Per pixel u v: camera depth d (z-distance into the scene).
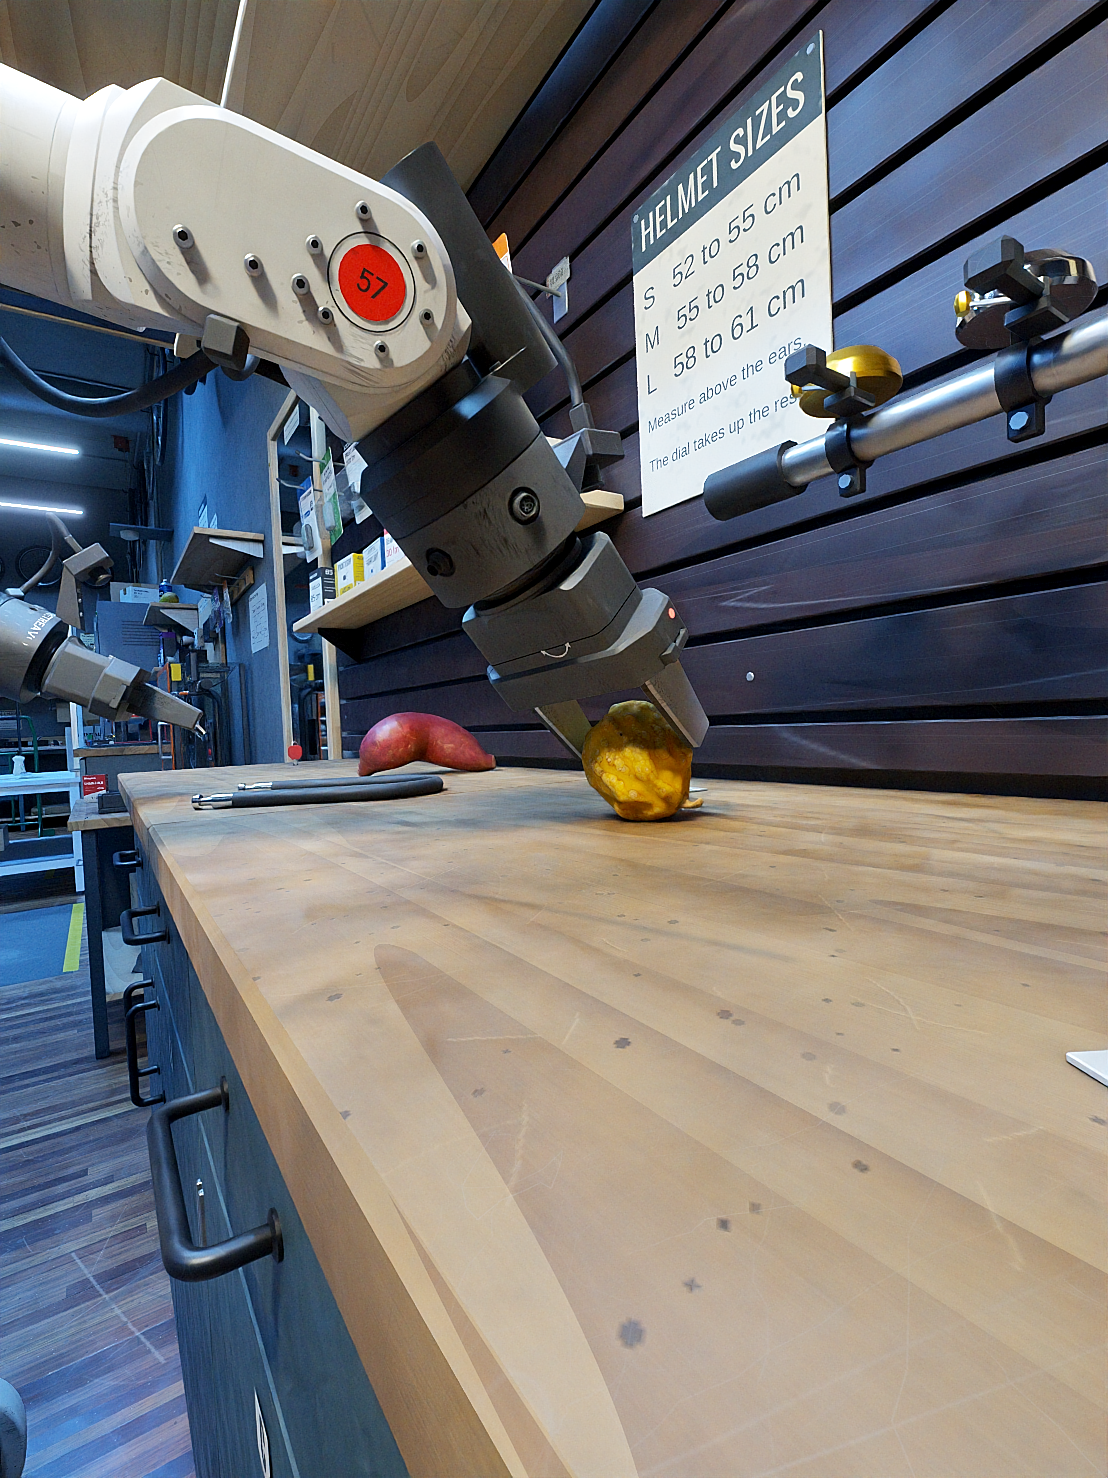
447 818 0.444
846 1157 0.091
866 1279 0.071
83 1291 1.125
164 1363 0.989
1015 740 0.413
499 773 0.831
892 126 0.454
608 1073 0.115
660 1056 0.120
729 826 0.363
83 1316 1.076
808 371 0.310
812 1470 0.053
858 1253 0.075
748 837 0.328
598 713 0.755
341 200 0.228
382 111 0.802
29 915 3.621
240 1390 0.369
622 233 0.681
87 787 2.454
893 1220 0.079
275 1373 0.271
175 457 4.184
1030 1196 0.082
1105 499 0.370
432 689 1.123
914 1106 0.102
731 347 0.572
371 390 0.260
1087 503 0.377
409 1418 0.078
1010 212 0.410
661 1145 0.095
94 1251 1.213
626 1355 0.064
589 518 0.711
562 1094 0.109
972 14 0.411
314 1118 0.110
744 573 0.577
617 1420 0.058
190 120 0.208
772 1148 0.093
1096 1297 0.068
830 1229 0.078
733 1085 0.110
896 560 0.468
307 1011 0.146
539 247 0.802
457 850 0.328
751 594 0.572
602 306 0.713
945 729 0.447
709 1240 0.077
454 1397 0.066
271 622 2.195
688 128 0.602
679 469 0.629
